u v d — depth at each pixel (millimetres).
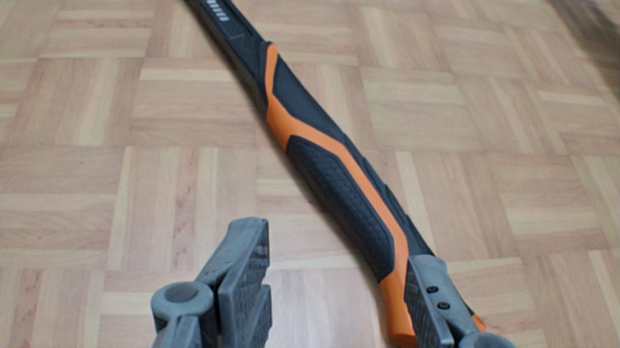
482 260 237
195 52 295
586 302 231
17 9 296
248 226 135
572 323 222
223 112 268
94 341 181
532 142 298
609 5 466
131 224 217
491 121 303
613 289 239
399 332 187
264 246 141
